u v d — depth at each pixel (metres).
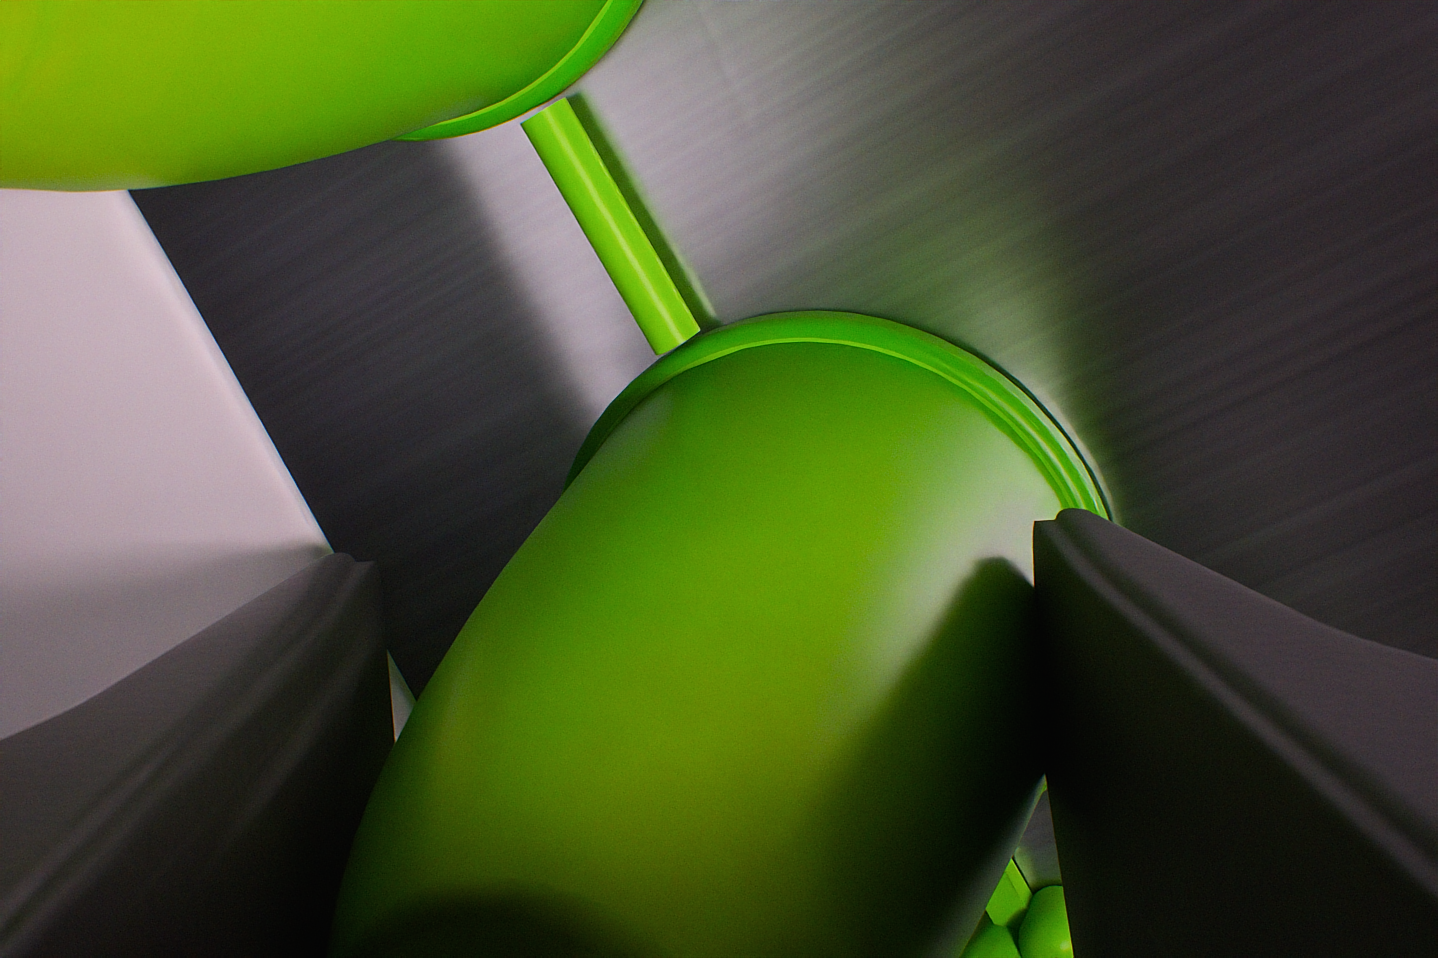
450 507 0.130
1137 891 0.087
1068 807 0.101
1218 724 0.074
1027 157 0.114
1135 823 0.087
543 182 0.122
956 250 0.117
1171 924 0.082
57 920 0.061
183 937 0.072
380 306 0.127
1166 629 0.084
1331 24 0.108
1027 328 0.117
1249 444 0.116
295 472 0.132
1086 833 0.096
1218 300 0.114
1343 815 0.062
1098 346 0.116
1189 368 0.116
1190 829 0.079
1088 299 0.116
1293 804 0.067
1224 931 0.075
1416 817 0.060
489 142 0.122
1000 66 0.113
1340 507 0.116
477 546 0.131
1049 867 0.127
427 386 0.128
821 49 0.115
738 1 0.116
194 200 0.128
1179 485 0.118
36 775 0.072
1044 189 0.115
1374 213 0.110
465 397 0.128
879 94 0.115
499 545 0.130
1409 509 0.115
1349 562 0.117
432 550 0.131
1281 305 0.113
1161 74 0.111
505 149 0.122
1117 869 0.091
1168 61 0.111
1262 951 0.071
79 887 0.063
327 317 0.128
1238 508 0.117
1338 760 0.066
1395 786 0.062
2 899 0.060
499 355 0.126
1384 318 0.112
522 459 0.128
